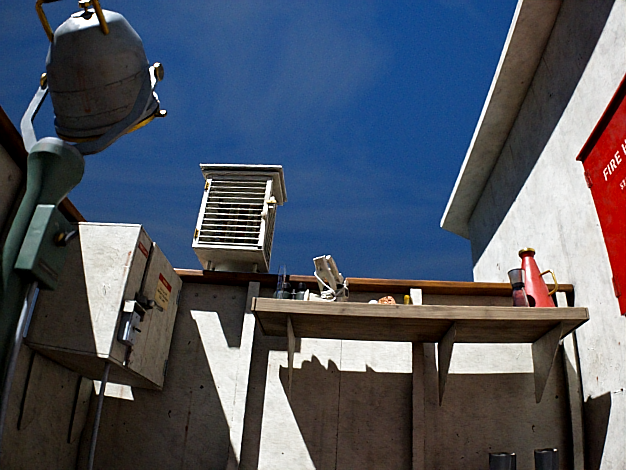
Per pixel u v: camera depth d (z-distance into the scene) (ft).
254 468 5.435
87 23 3.713
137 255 5.100
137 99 4.047
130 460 5.459
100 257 4.976
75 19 3.739
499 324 5.252
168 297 5.994
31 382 4.518
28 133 3.918
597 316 5.564
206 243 6.442
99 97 3.943
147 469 5.405
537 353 5.719
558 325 5.174
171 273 6.096
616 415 4.720
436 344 6.216
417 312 5.159
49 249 3.193
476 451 5.435
